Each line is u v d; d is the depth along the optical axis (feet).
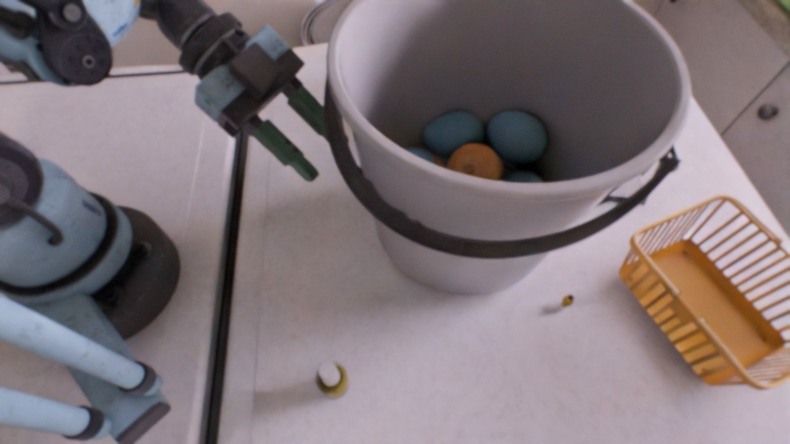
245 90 1.293
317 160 1.940
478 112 1.780
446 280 1.465
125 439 1.107
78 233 1.245
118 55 5.487
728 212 1.800
